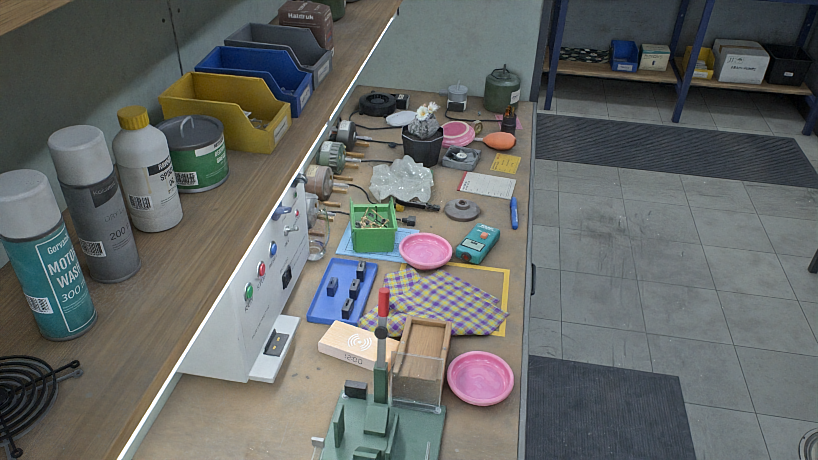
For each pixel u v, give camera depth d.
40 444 0.547
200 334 1.084
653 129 3.976
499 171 1.856
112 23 0.882
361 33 1.392
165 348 0.639
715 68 4.134
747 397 2.292
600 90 4.445
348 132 1.866
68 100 0.813
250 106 1.027
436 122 1.798
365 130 2.042
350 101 2.213
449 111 2.168
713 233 3.101
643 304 2.677
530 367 2.376
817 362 2.437
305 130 1.021
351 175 1.818
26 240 0.569
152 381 0.605
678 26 4.269
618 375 2.355
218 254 0.761
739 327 2.580
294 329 1.235
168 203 0.780
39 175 0.574
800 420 2.216
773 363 2.427
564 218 3.173
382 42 2.241
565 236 3.052
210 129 0.871
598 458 2.071
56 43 0.779
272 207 0.872
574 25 4.425
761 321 2.611
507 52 2.184
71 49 0.806
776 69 3.987
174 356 0.641
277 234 1.201
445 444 1.107
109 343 0.642
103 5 0.858
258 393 1.186
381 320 1.036
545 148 3.744
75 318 0.636
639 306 2.666
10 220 0.556
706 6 3.641
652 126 4.007
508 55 2.189
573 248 2.977
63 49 0.792
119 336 0.650
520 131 2.062
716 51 4.148
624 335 2.528
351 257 1.518
